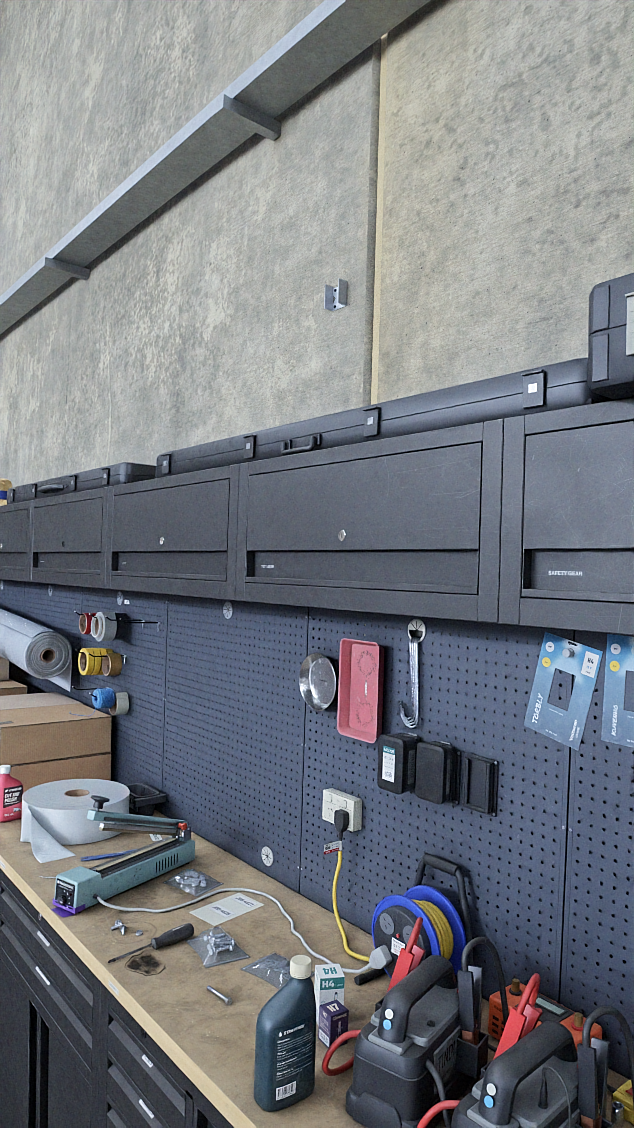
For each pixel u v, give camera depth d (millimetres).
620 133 1350
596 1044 1049
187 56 2702
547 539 1146
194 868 2116
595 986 1303
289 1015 1163
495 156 1576
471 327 1616
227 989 1498
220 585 1884
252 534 1779
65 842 2253
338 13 1752
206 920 1797
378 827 1749
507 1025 1111
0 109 4715
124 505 2348
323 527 1572
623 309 985
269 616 2120
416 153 1762
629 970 1256
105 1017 1586
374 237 1889
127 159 3086
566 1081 1031
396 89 1822
